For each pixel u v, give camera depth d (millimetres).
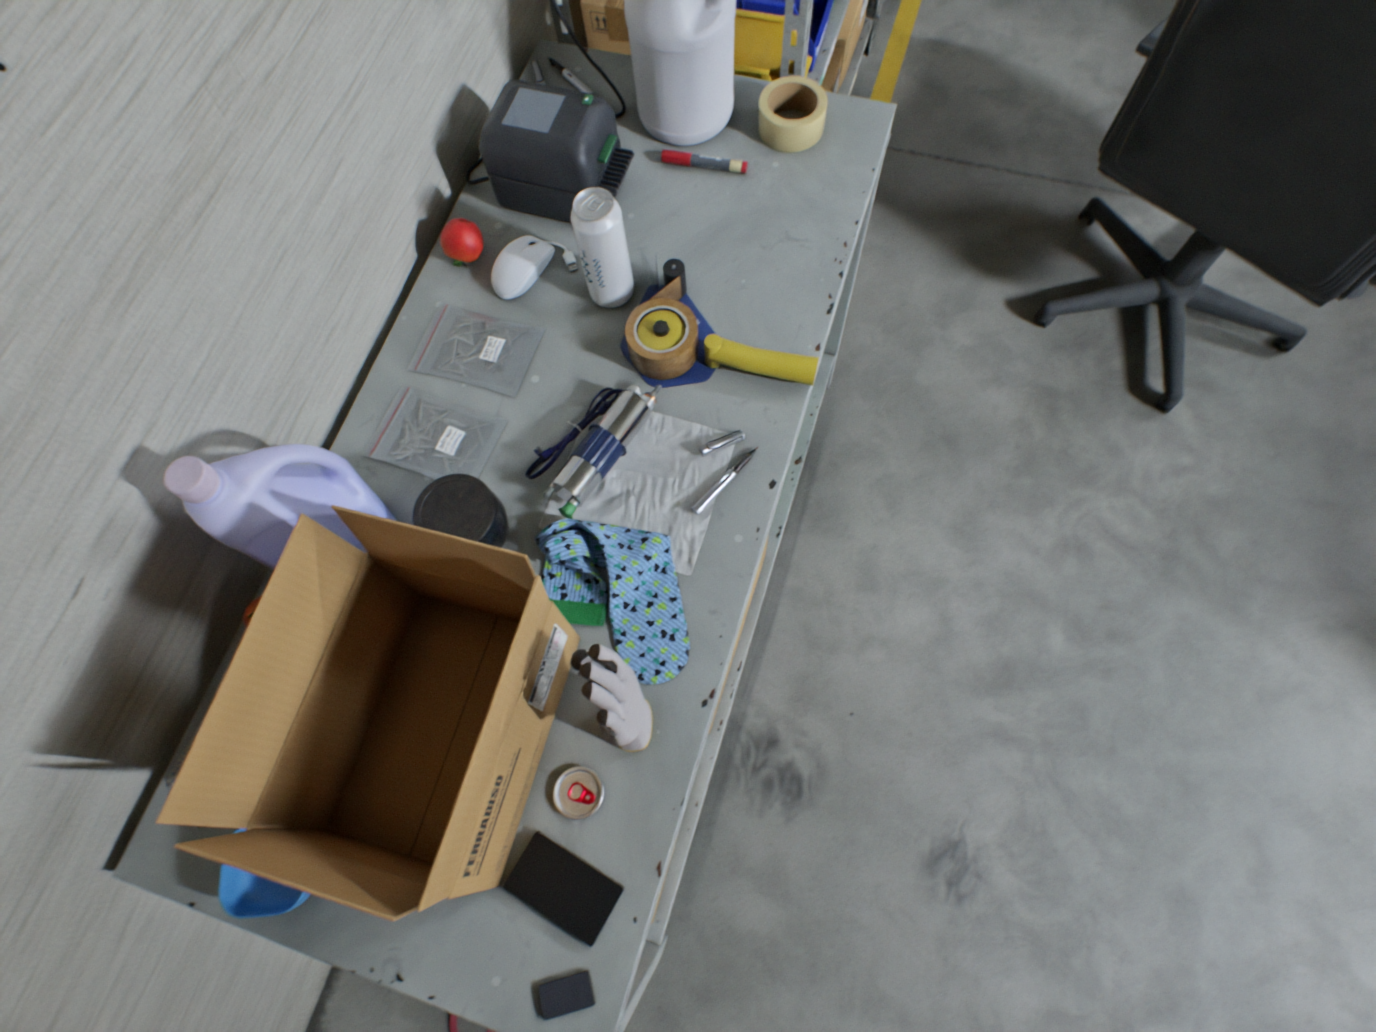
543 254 1139
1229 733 1640
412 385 1108
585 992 831
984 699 1693
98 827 901
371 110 1013
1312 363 1916
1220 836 1575
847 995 1520
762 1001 1525
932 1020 1497
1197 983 1492
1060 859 1578
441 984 848
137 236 747
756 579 1597
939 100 2272
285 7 840
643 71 1125
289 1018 1478
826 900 1579
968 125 2234
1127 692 1680
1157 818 1593
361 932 870
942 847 1599
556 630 852
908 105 2273
